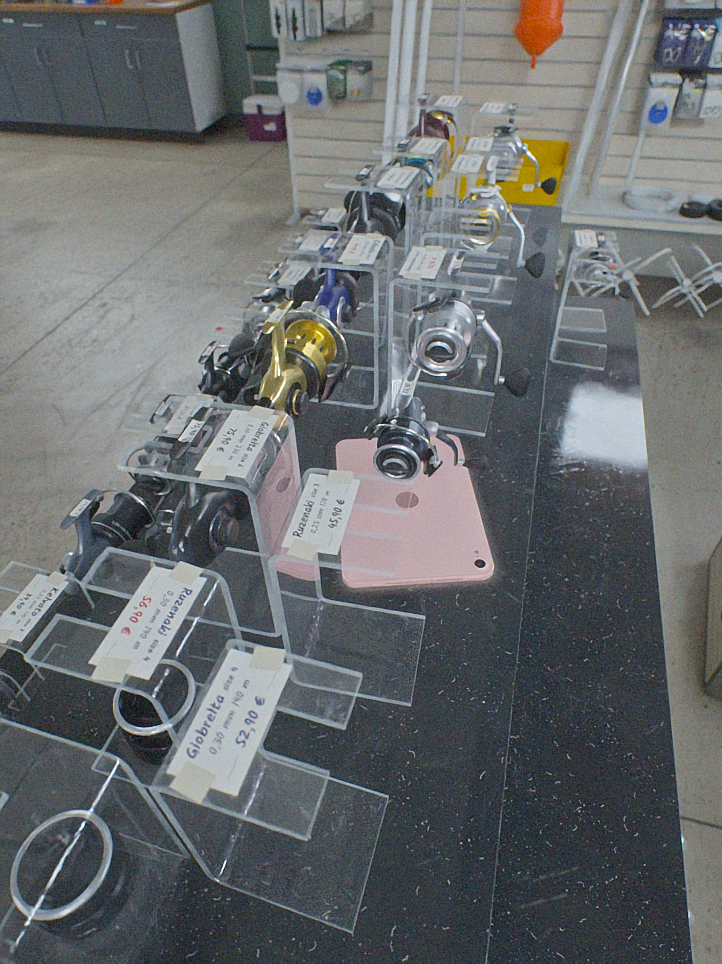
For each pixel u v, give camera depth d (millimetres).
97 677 344
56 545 1969
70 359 2755
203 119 5007
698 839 1331
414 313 658
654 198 3197
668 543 1925
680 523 1984
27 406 2508
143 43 4612
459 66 3151
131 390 2574
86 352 2795
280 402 597
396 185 786
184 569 398
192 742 317
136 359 2745
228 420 480
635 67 2970
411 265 669
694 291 2798
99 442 2334
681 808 1376
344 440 745
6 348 2833
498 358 741
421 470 704
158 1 4634
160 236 3721
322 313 704
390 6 3060
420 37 2835
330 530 420
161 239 3689
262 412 486
